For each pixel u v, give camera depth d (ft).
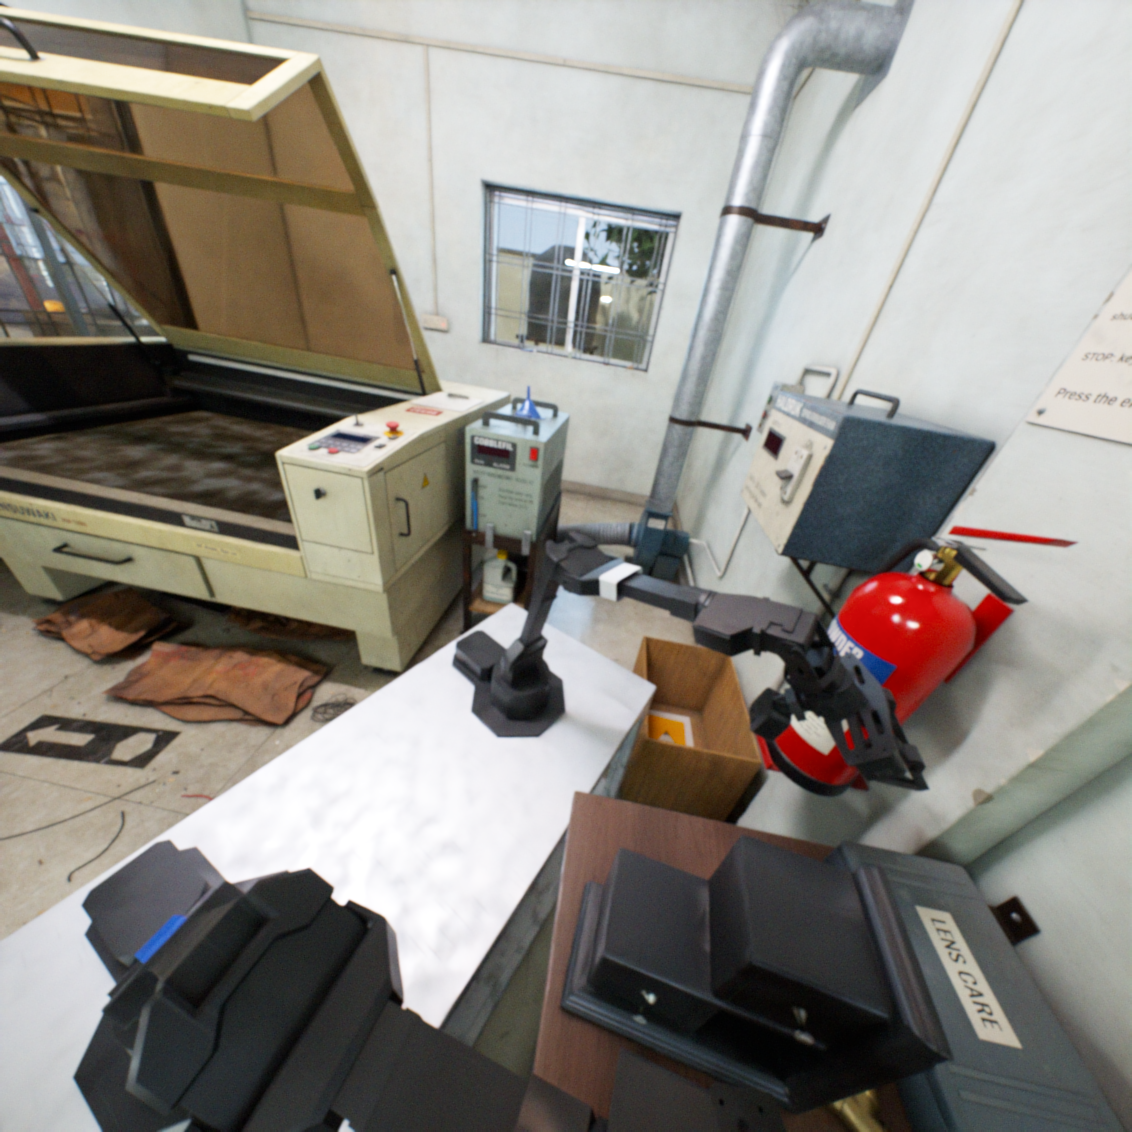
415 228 9.203
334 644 5.524
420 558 4.892
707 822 1.851
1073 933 1.468
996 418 2.168
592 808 1.827
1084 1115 1.109
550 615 6.782
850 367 3.666
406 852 1.959
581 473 11.656
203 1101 0.649
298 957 0.798
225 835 1.908
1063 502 1.547
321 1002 0.785
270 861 1.850
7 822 3.342
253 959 0.752
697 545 8.151
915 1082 1.185
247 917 0.814
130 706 4.346
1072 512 1.511
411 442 3.861
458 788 2.256
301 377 6.177
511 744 2.535
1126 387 1.411
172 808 3.602
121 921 1.495
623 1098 0.608
